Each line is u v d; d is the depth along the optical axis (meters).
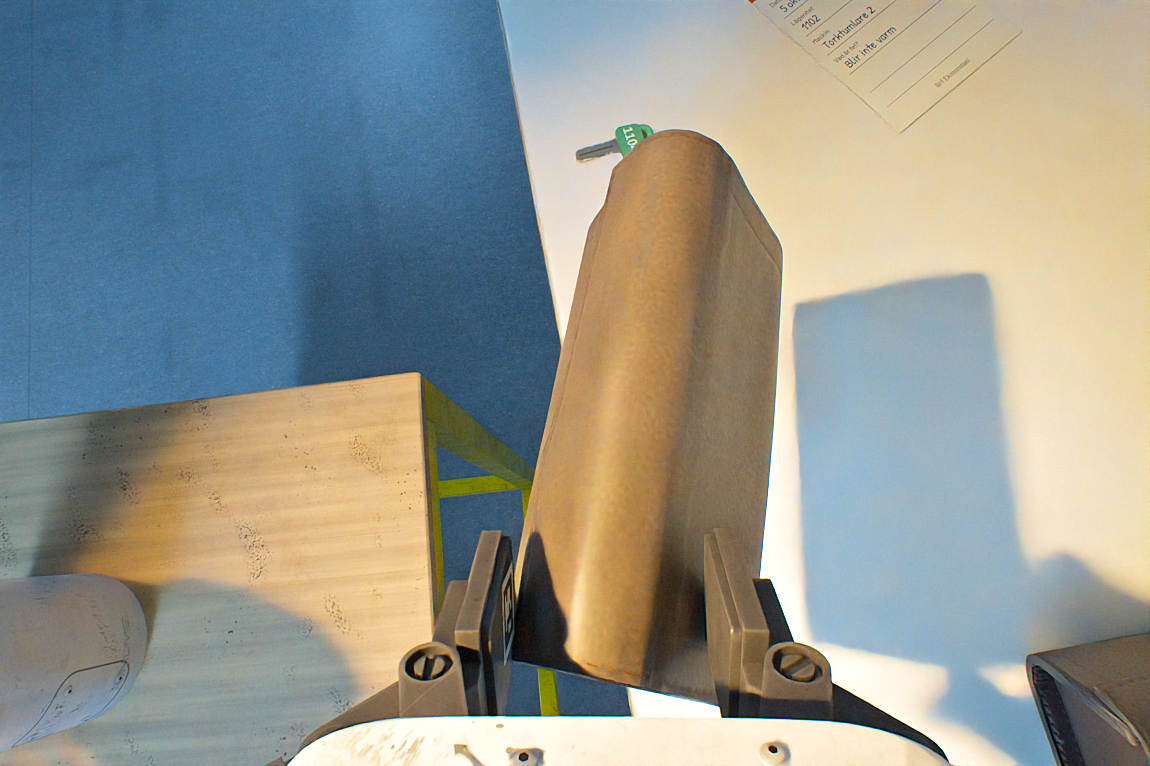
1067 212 0.413
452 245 1.425
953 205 0.420
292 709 0.441
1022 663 0.359
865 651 0.367
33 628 0.378
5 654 0.356
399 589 0.453
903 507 0.382
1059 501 0.376
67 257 1.497
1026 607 0.365
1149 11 0.439
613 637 0.159
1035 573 0.369
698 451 0.188
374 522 0.465
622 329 0.191
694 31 0.463
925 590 0.371
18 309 1.477
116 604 0.445
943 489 0.382
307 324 1.412
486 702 0.150
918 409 0.393
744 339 0.222
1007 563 0.371
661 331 0.189
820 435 0.395
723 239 0.212
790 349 0.408
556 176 0.447
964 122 0.432
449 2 1.567
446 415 0.555
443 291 1.403
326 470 0.476
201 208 1.497
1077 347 0.394
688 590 0.177
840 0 0.457
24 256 1.506
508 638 0.169
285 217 1.474
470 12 1.556
